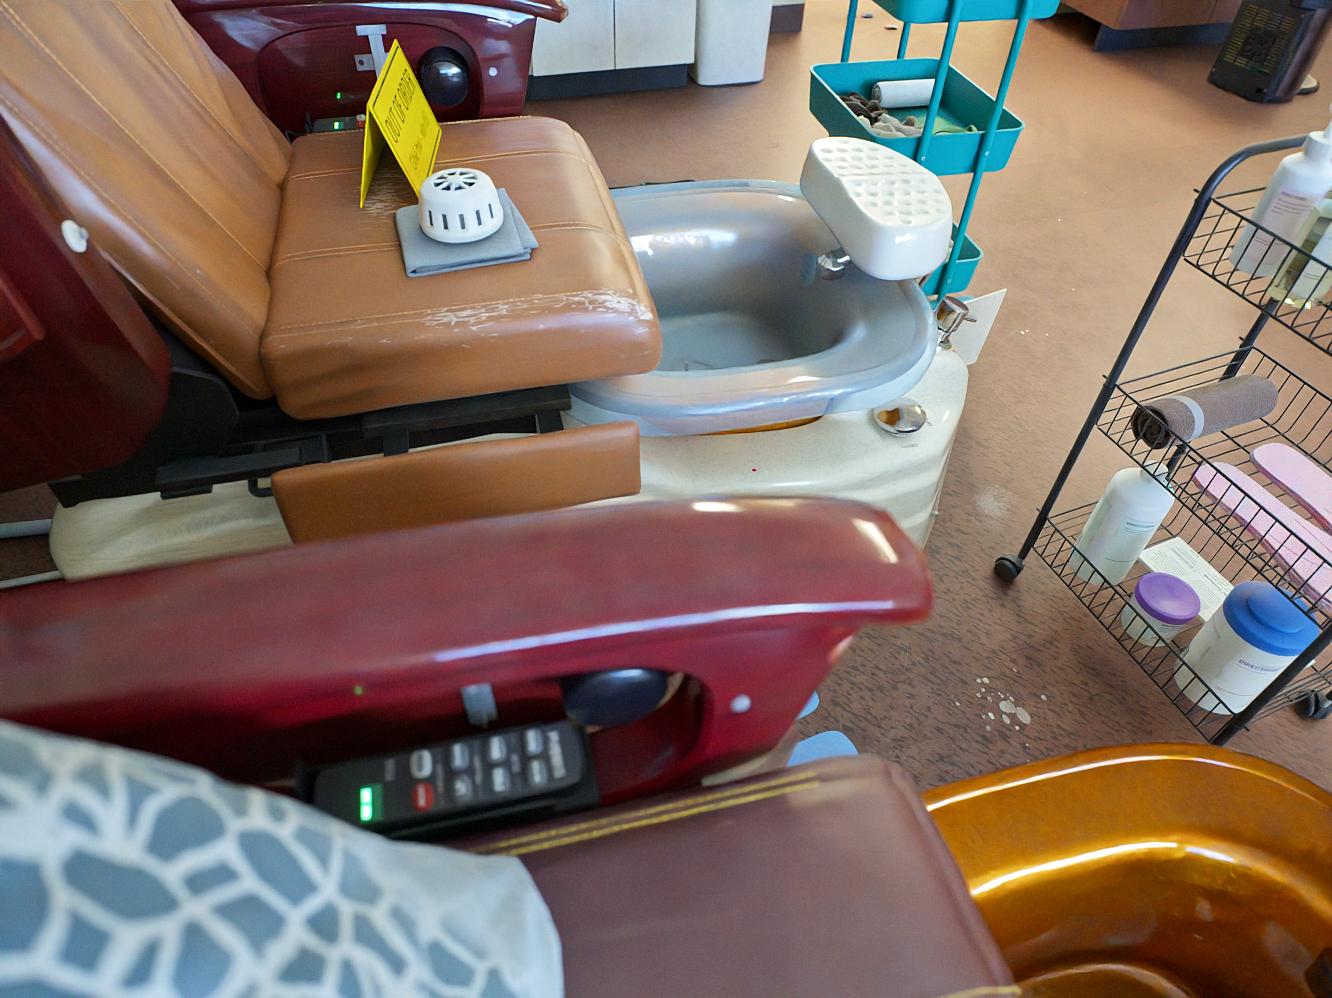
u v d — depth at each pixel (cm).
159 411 79.5
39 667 37.1
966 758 119.4
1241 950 70.9
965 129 180.9
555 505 98.2
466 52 126.7
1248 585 109.4
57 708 36.1
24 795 24.3
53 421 77.5
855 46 322.4
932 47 323.7
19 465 79.9
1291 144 91.5
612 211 110.4
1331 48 336.8
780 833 51.3
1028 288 205.3
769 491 116.7
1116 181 247.2
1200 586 129.6
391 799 53.7
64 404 76.6
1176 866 69.5
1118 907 72.6
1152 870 69.7
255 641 38.3
